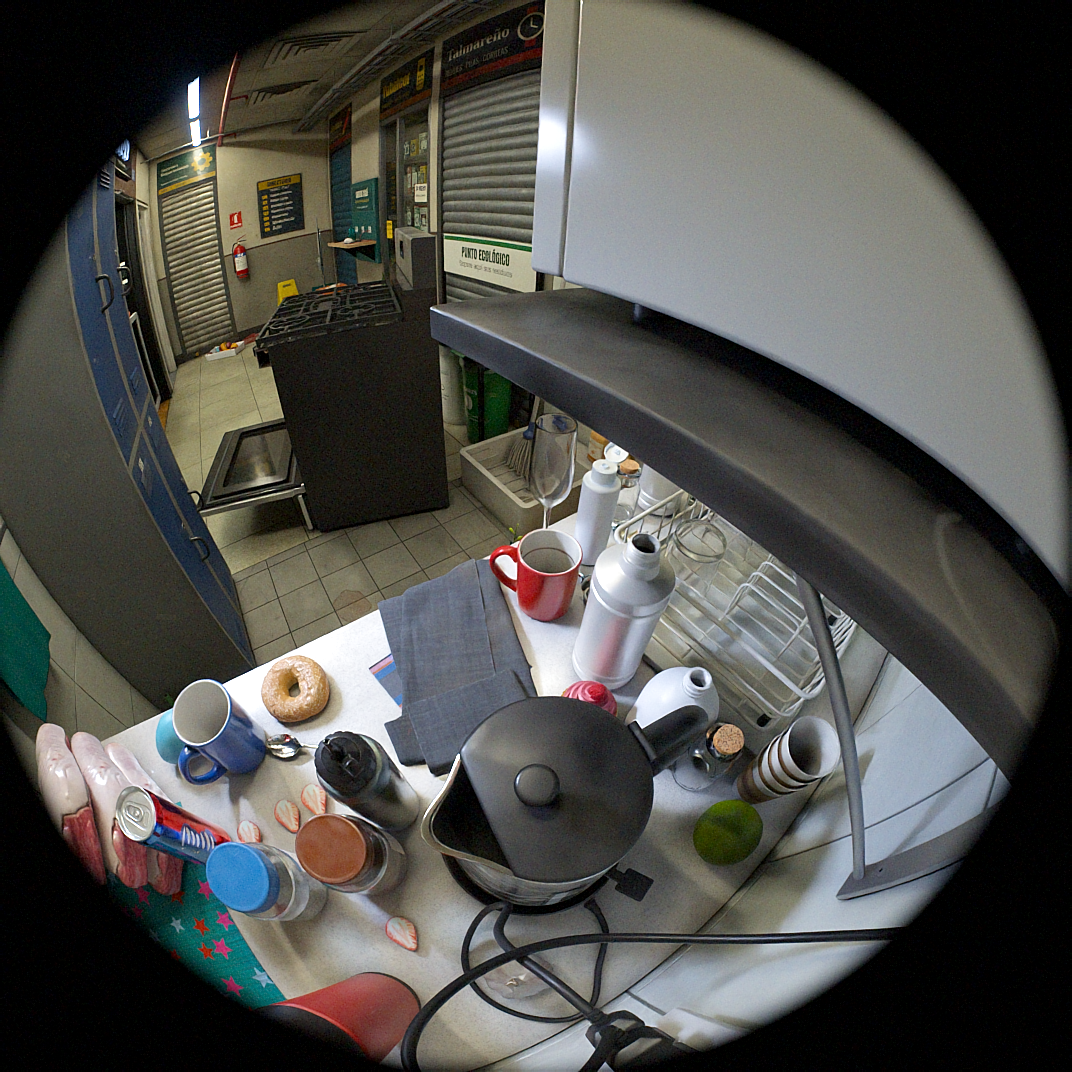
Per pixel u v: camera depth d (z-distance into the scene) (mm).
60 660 588
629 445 147
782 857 296
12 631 365
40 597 581
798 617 540
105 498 683
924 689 288
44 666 446
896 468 124
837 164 84
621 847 189
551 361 163
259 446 1958
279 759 397
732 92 94
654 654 527
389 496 1904
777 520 109
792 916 178
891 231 84
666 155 138
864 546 91
